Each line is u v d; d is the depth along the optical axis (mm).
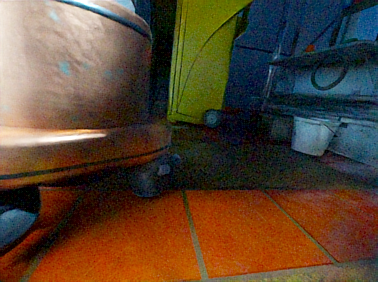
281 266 389
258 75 3951
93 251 373
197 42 1641
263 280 355
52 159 293
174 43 1673
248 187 716
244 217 534
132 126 399
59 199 517
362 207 667
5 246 324
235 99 4018
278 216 557
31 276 313
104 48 316
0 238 303
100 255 366
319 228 525
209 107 1788
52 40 272
